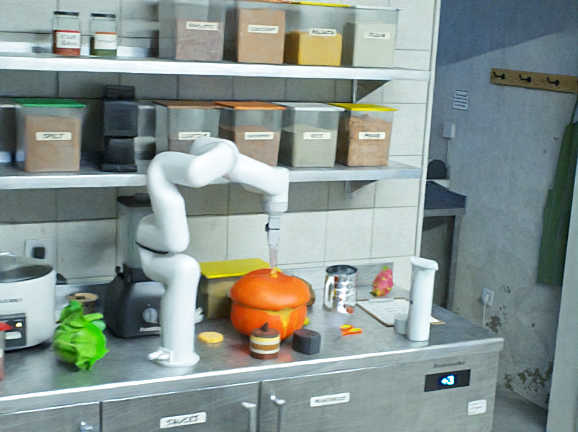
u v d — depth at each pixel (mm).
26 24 2933
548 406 4864
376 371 2921
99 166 2978
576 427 4315
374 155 3300
